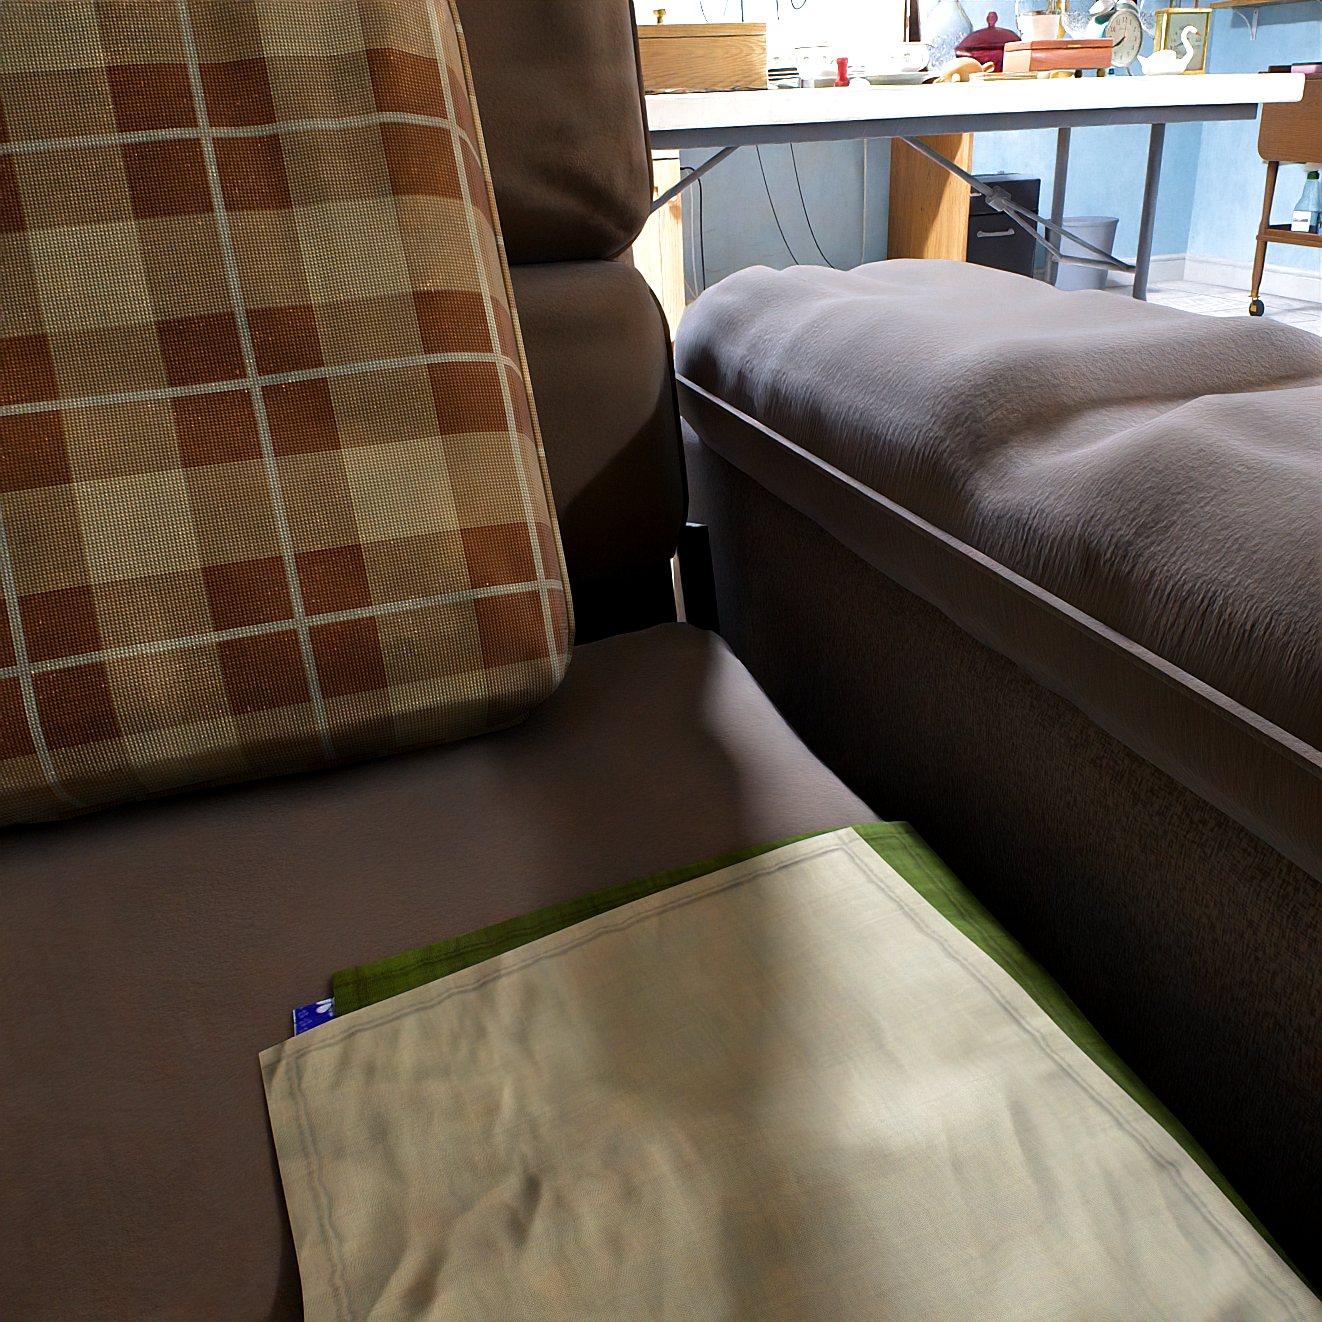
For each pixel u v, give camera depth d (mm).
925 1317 238
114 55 406
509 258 587
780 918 360
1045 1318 237
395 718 437
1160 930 338
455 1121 302
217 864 412
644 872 390
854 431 451
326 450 424
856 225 4315
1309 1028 287
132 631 401
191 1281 270
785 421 513
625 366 585
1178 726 297
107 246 408
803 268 636
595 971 346
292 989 357
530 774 452
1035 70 1926
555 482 587
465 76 487
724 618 691
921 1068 302
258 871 408
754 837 401
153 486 408
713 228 4156
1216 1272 247
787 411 511
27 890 399
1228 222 4550
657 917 365
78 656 397
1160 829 330
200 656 408
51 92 401
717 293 630
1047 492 346
